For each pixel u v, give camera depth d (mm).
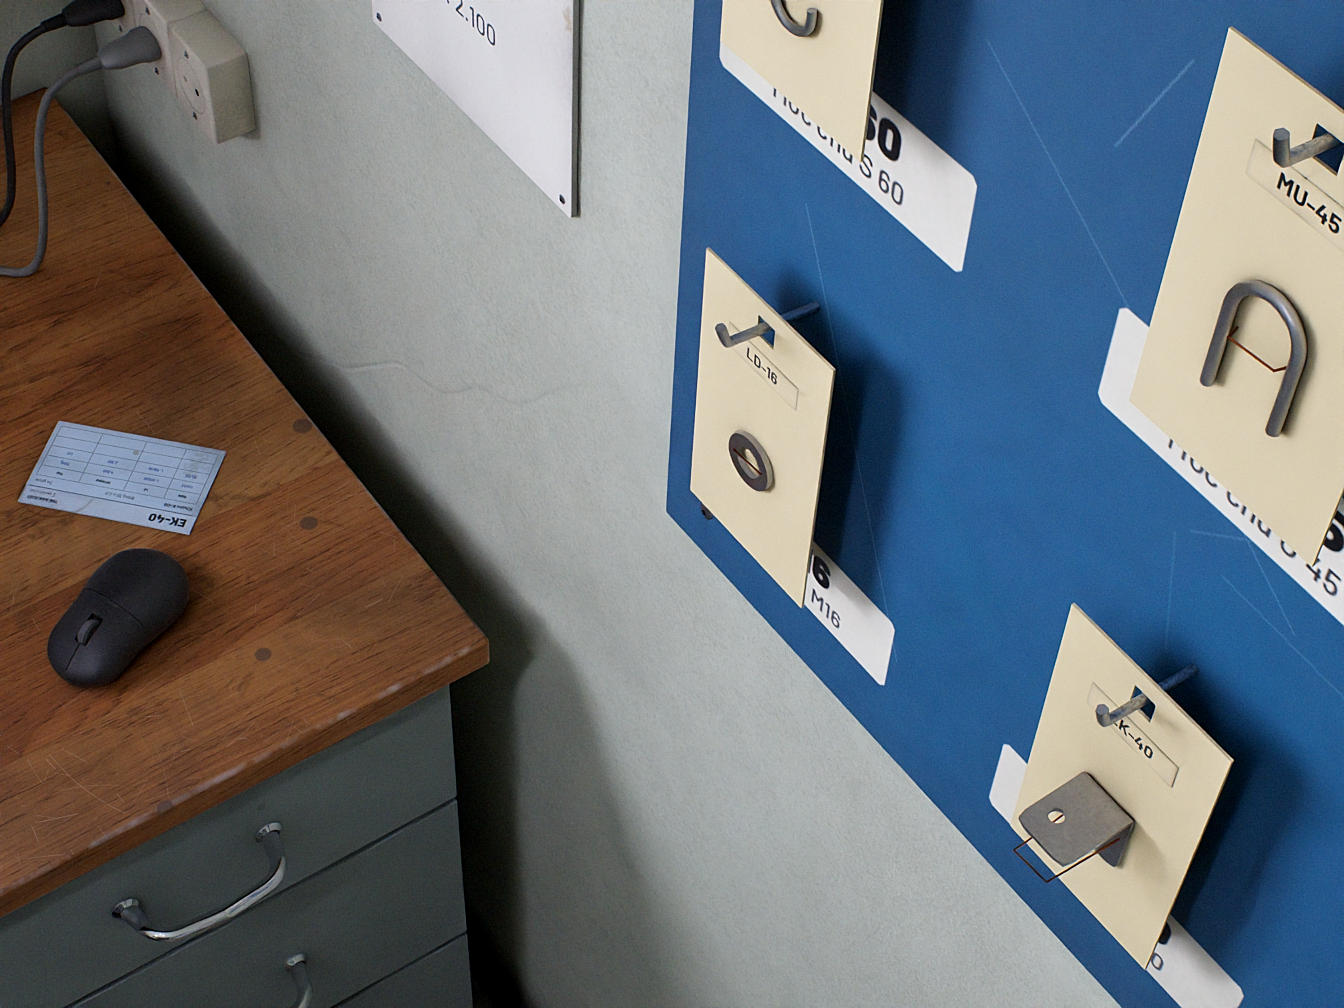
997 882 1114
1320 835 828
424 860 1639
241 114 1549
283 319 1706
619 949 1691
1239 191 671
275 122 1526
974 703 1013
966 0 790
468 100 1226
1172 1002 978
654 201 1104
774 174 957
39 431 1559
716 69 959
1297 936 870
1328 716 793
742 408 1016
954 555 971
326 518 1516
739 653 1258
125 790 1365
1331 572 757
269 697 1416
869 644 1076
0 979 1408
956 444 930
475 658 1459
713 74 963
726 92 961
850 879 1266
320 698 1418
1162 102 725
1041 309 836
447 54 1223
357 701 1417
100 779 1369
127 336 1624
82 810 1354
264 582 1478
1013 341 861
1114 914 934
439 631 1457
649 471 1252
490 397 1409
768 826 1334
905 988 1268
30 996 1443
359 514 1520
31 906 1376
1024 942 1117
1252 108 649
